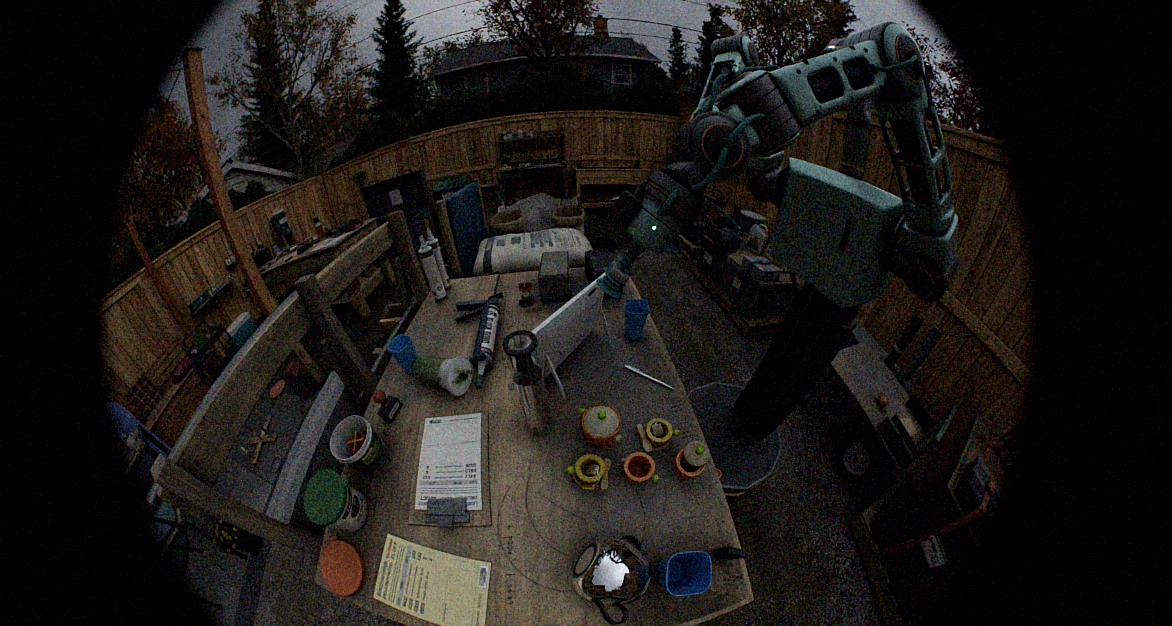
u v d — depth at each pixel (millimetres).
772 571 543
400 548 284
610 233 3510
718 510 335
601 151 4175
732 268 1855
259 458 839
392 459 431
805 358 606
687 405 527
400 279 990
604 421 427
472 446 468
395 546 285
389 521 323
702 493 368
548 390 587
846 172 285
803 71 107
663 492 383
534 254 1169
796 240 446
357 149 3992
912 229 153
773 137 160
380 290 2628
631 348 682
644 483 402
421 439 475
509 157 3847
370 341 1899
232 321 1774
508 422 522
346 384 632
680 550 293
